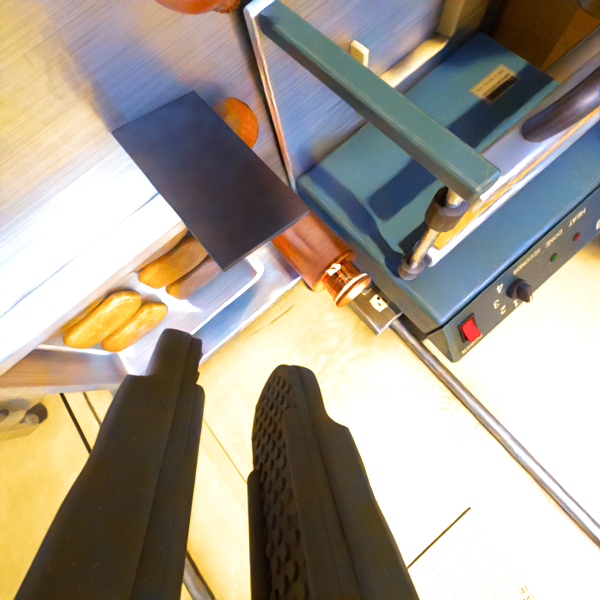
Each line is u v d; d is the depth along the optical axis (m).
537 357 0.571
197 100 0.307
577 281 0.596
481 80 0.498
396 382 0.589
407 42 0.431
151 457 0.051
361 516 0.059
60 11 0.213
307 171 0.497
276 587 0.062
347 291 0.416
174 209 0.263
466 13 0.471
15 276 0.336
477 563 0.503
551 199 0.438
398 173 0.475
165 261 0.446
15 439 0.648
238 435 0.599
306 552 0.053
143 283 0.454
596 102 0.221
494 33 0.601
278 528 0.068
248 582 0.538
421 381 0.584
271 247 0.659
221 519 0.567
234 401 0.615
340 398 0.594
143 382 0.064
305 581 0.055
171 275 0.478
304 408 0.081
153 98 0.294
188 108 0.303
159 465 0.050
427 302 0.423
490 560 0.502
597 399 0.544
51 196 0.299
